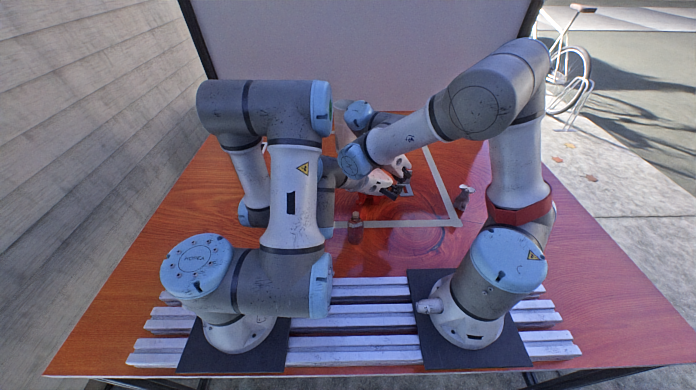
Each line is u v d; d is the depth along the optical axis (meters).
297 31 0.915
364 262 0.594
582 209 0.704
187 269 0.310
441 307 0.423
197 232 0.662
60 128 0.885
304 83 0.311
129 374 0.438
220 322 0.366
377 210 0.711
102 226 1.035
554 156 2.182
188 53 1.615
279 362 0.412
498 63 0.241
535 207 0.355
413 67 1.010
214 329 0.383
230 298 0.312
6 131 0.735
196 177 0.824
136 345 0.436
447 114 0.273
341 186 0.517
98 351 0.464
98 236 1.016
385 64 1.001
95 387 1.002
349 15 0.883
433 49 0.964
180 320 0.466
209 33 0.915
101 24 1.037
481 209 0.709
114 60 1.096
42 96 0.829
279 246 0.305
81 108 0.959
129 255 0.614
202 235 0.347
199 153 0.922
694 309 1.242
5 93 0.738
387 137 0.362
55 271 0.863
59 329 0.867
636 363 0.439
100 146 1.032
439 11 0.877
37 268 0.807
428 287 0.501
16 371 0.748
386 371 0.439
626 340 0.466
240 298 0.311
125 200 1.147
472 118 0.252
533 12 0.855
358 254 0.610
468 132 0.267
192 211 0.716
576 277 0.559
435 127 0.292
